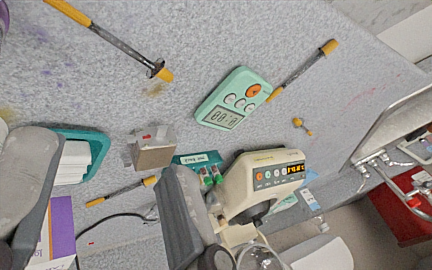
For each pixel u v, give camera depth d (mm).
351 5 414
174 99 259
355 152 798
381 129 937
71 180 248
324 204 999
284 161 428
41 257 264
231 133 369
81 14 154
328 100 415
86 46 177
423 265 1097
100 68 196
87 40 174
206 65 240
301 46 275
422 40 581
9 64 166
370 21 470
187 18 192
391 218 1017
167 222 85
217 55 235
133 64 205
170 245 79
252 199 406
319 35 273
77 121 229
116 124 254
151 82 228
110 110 235
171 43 204
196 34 207
